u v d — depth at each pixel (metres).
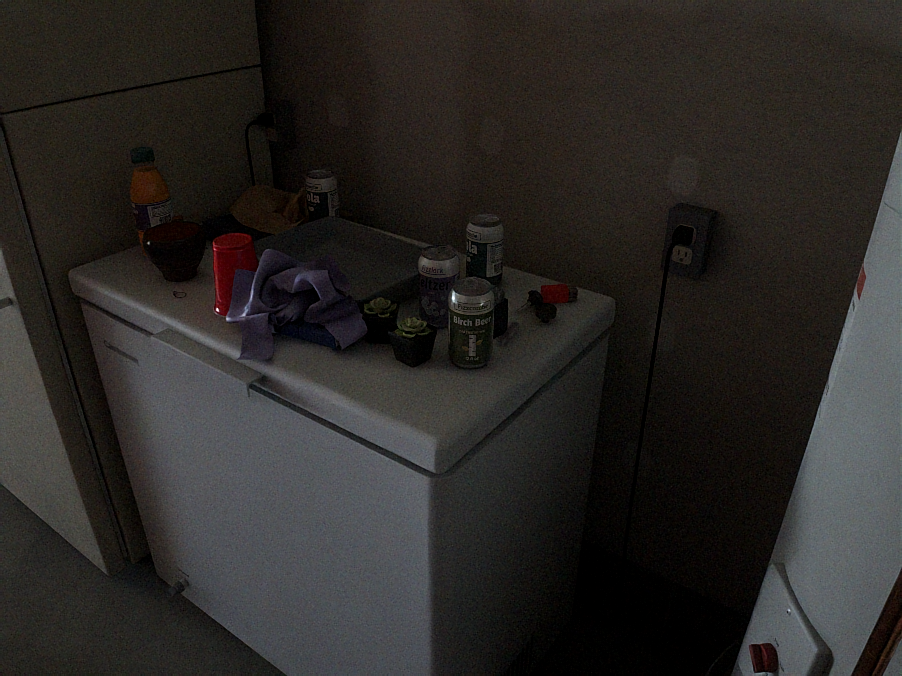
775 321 1.222
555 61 1.269
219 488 1.337
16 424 1.681
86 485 1.597
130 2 1.354
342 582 1.203
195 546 1.525
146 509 1.611
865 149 1.036
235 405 1.175
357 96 1.571
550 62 1.276
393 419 0.952
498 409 1.003
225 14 1.531
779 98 1.079
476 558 1.098
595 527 1.669
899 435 0.635
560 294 1.236
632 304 1.376
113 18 1.337
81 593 1.739
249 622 1.519
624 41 1.183
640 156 1.248
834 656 0.748
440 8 1.361
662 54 1.155
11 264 1.322
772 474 1.342
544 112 1.323
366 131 1.597
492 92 1.370
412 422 0.945
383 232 1.525
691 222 1.196
